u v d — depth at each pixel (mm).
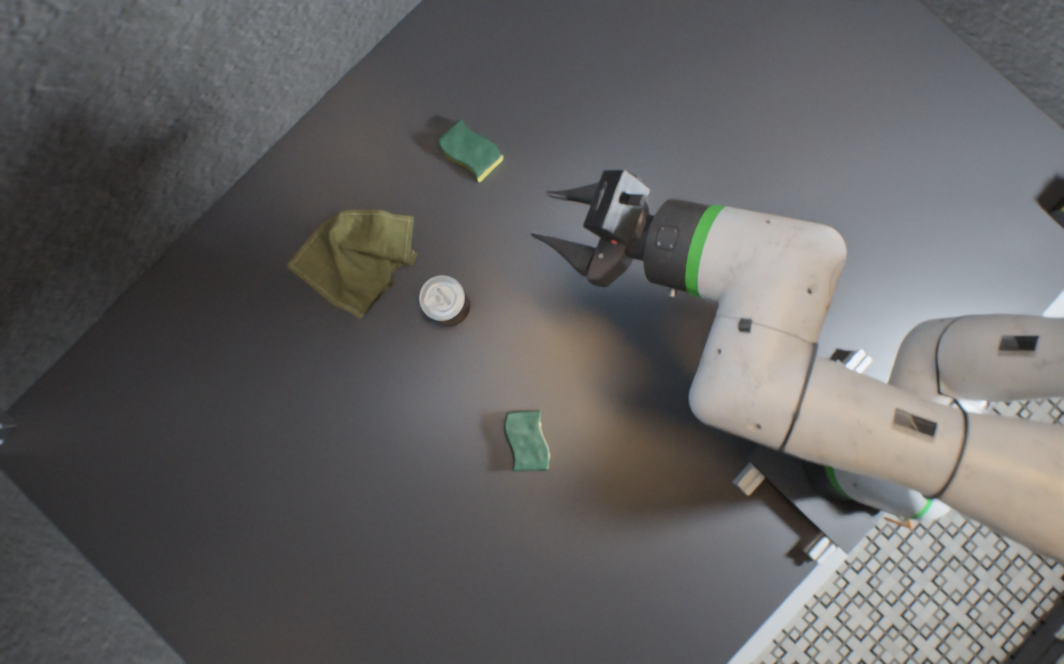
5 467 1124
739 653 1104
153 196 1013
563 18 1183
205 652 1101
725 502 1119
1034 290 1146
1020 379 739
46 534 1086
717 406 605
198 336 1140
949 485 537
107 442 1127
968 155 1165
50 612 969
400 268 1149
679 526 1116
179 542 1114
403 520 1117
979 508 534
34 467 1124
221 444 1127
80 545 1114
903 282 1147
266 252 1151
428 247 1152
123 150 891
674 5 1185
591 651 1101
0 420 1103
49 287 981
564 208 1157
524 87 1174
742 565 1111
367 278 1130
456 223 1155
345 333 1141
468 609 1106
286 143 1166
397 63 1177
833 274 592
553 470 1123
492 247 1152
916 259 1150
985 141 1166
